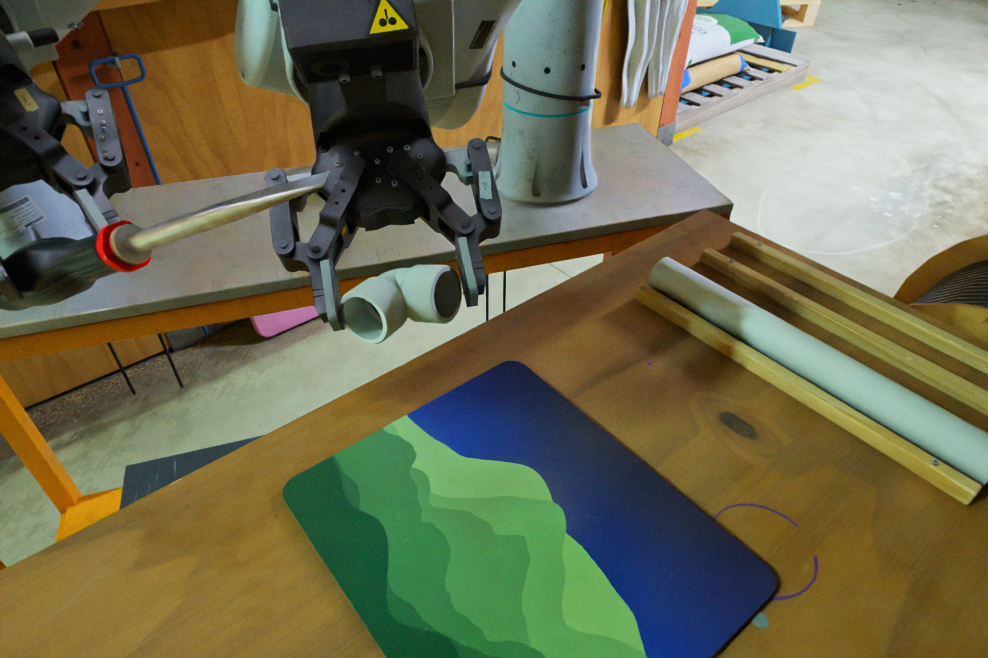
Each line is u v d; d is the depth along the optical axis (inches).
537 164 34.85
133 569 15.96
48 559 16.16
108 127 14.58
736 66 131.27
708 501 17.55
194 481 17.97
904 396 18.82
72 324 28.44
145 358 73.69
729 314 22.12
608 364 21.66
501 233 33.41
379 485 17.72
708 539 16.50
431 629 14.72
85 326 28.76
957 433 17.85
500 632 14.67
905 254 90.73
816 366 20.23
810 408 20.18
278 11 17.41
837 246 92.21
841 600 15.45
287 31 12.58
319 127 15.58
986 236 47.91
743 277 24.92
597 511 17.12
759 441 19.16
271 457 18.62
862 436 19.10
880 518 17.17
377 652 14.47
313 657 14.38
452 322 78.85
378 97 15.04
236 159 67.77
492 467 18.20
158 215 34.62
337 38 12.69
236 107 65.09
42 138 13.82
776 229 95.64
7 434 42.97
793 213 99.22
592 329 23.04
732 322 22.06
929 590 15.65
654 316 23.62
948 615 15.18
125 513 17.18
